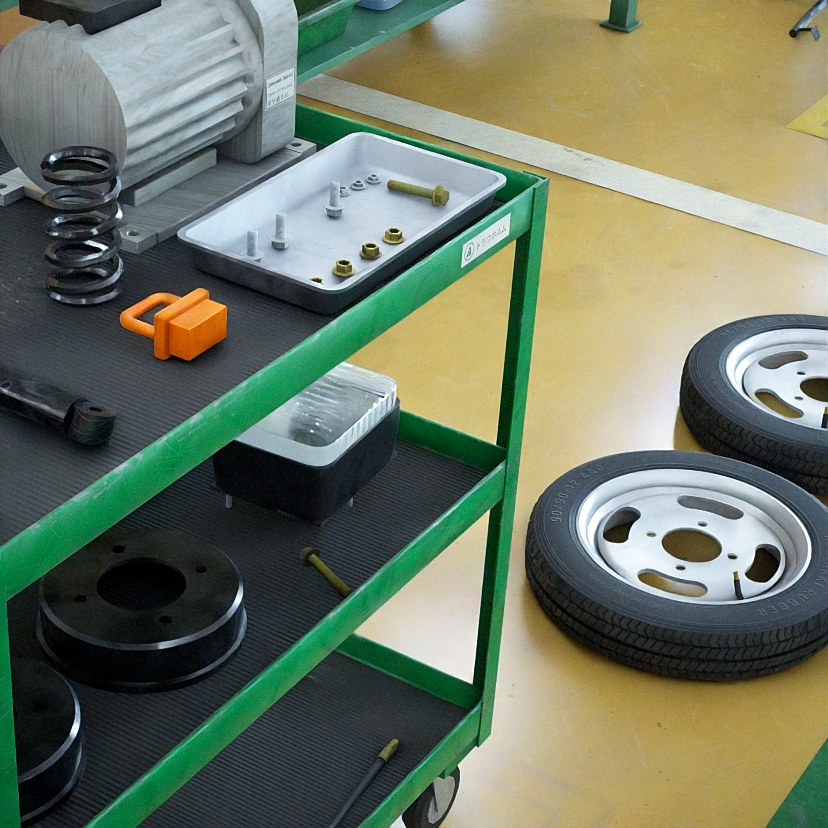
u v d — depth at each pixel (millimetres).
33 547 1386
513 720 2551
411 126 4191
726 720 2575
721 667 2612
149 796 1649
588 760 2492
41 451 1525
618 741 2527
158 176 1896
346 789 2167
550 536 2753
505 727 2538
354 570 1959
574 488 2860
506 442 2106
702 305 3573
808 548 2767
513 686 2610
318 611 1898
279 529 2012
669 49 4689
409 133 4163
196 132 1865
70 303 1721
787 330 3320
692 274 3677
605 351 3404
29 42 1783
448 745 2207
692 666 2613
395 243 1860
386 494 2078
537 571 2737
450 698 2309
